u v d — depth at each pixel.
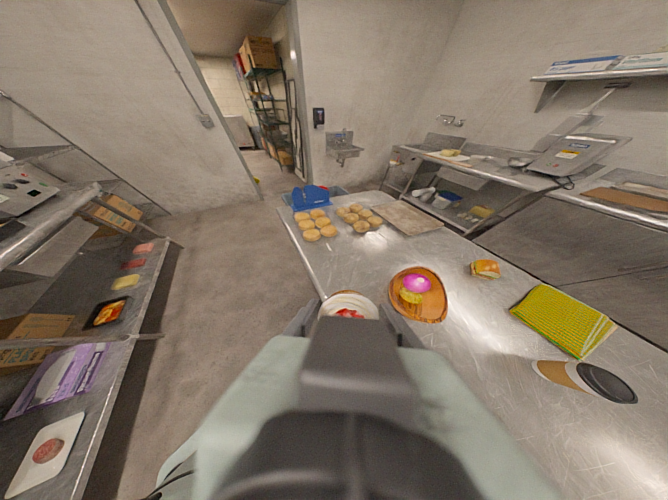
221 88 4.085
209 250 1.685
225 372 0.934
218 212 2.249
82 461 0.577
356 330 0.058
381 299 0.466
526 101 1.369
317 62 1.443
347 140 2.146
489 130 1.641
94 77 1.117
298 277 1.436
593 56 0.987
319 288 0.494
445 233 0.699
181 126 1.482
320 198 0.845
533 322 0.406
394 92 1.879
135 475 0.677
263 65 2.130
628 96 1.021
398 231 0.708
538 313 0.424
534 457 0.261
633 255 0.886
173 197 2.000
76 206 0.887
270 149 3.809
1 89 1.037
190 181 1.912
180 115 1.420
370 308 0.148
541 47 1.209
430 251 0.615
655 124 0.988
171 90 1.285
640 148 1.054
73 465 0.571
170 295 1.297
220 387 0.885
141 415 0.806
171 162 1.688
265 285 1.372
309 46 1.346
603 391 0.255
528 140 1.447
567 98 1.202
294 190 0.761
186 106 1.387
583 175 1.259
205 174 1.906
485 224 1.698
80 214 1.164
